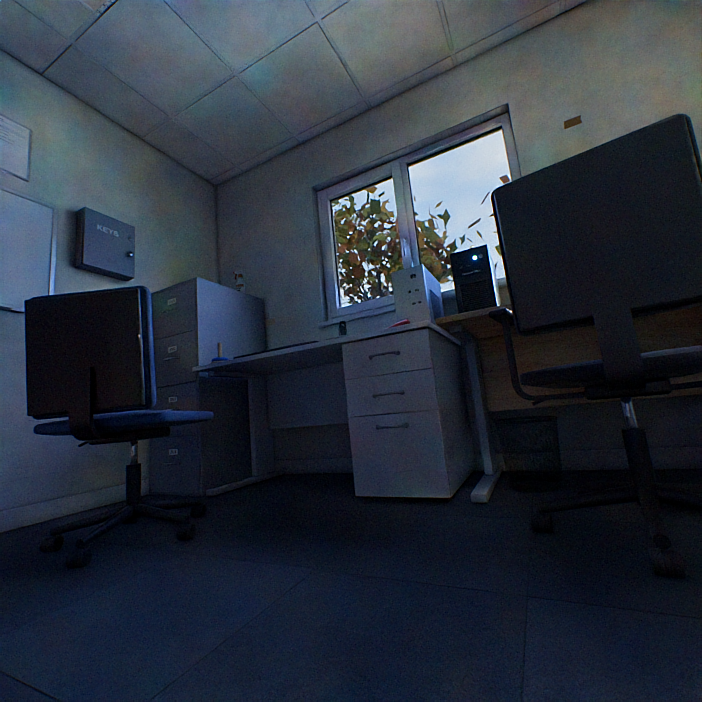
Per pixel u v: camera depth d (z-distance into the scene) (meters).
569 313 0.885
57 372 1.204
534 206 0.929
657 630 0.578
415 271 1.803
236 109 2.464
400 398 1.506
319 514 1.436
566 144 1.958
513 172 2.142
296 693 0.519
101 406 1.190
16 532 1.618
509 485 1.560
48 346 1.212
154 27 1.914
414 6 1.934
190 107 2.414
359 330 2.415
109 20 1.861
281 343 2.706
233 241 3.060
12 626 0.788
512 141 2.165
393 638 0.622
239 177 3.112
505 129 2.191
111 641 0.694
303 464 2.486
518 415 1.922
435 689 0.502
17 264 1.850
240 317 2.556
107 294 1.221
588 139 1.912
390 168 2.502
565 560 0.846
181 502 1.511
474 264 1.644
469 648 0.578
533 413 1.891
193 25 1.927
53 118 2.126
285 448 2.586
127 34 1.935
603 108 1.896
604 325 0.825
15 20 1.821
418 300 1.779
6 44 1.926
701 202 0.751
